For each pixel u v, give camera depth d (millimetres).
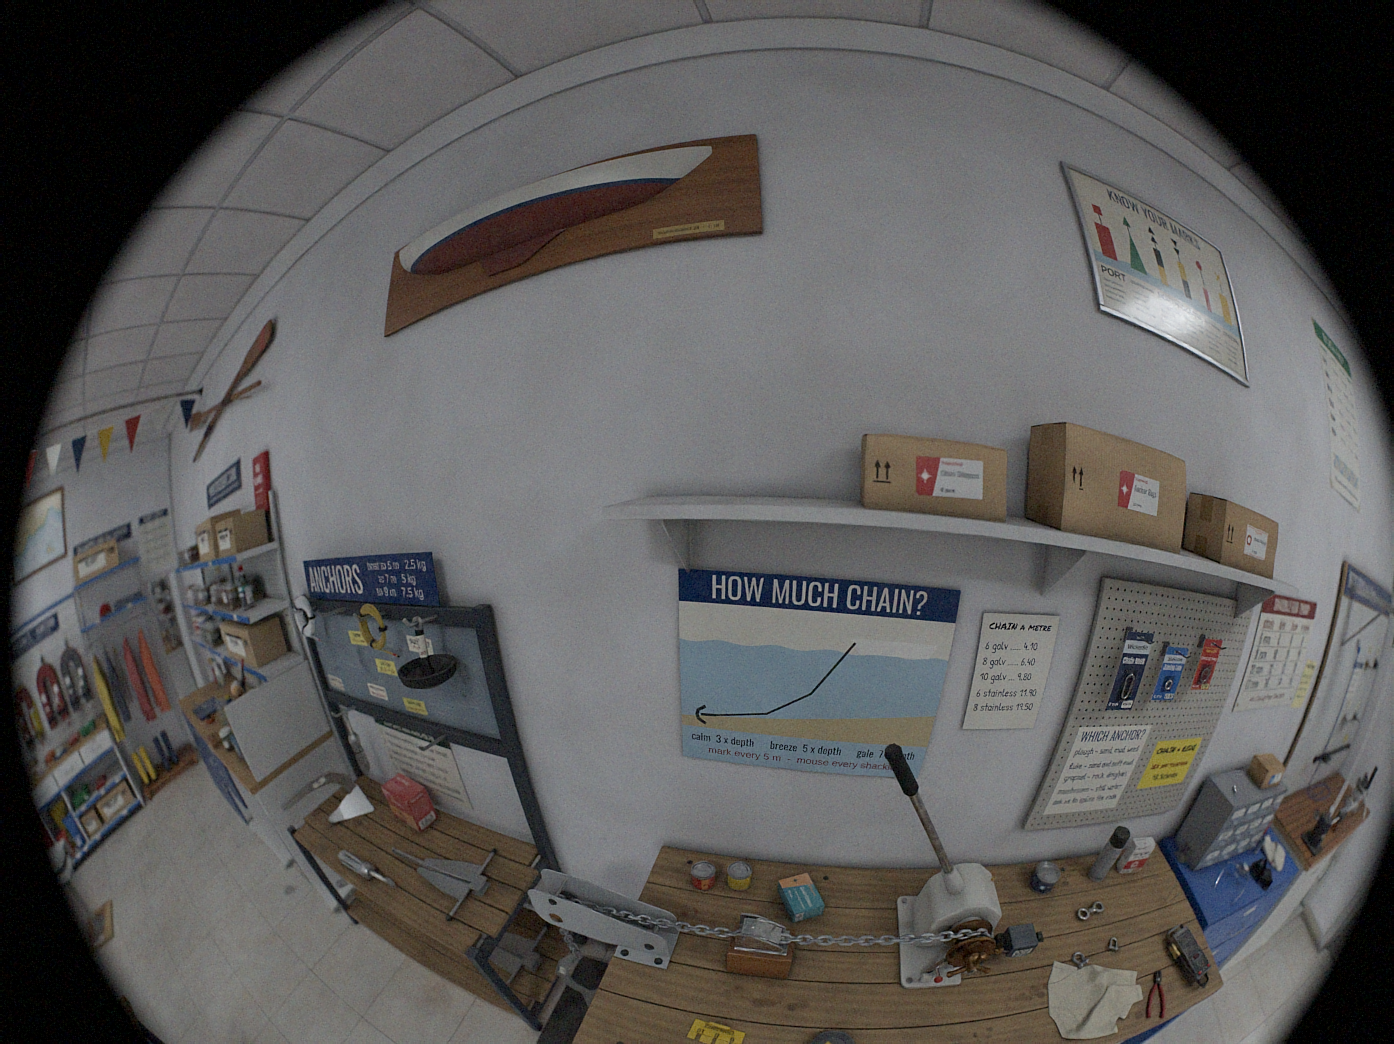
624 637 1101
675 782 1227
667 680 1116
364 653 1363
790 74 472
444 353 935
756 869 1220
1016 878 1028
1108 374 622
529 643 1174
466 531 1102
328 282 893
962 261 631
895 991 775
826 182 622
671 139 624
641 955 922
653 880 1179
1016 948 708
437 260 768
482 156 673
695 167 643
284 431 1161
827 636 979
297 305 946
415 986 1234
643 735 1192
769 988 832
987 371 715
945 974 779
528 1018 1143
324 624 1391
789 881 1116
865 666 983
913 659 952
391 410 1026
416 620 1081
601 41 377
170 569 1962
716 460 911
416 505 1113
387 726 1504
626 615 1079
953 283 659
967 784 1040
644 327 835
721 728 1117
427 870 1249
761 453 887
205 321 789
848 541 911
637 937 911
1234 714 741
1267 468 486
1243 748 751
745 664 1044
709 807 1234
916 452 657
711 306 793
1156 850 905
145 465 1371
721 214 688
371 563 1161
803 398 829
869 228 652
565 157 671
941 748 1021
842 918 1021
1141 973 528
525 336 885
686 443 911
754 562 970
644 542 1007
